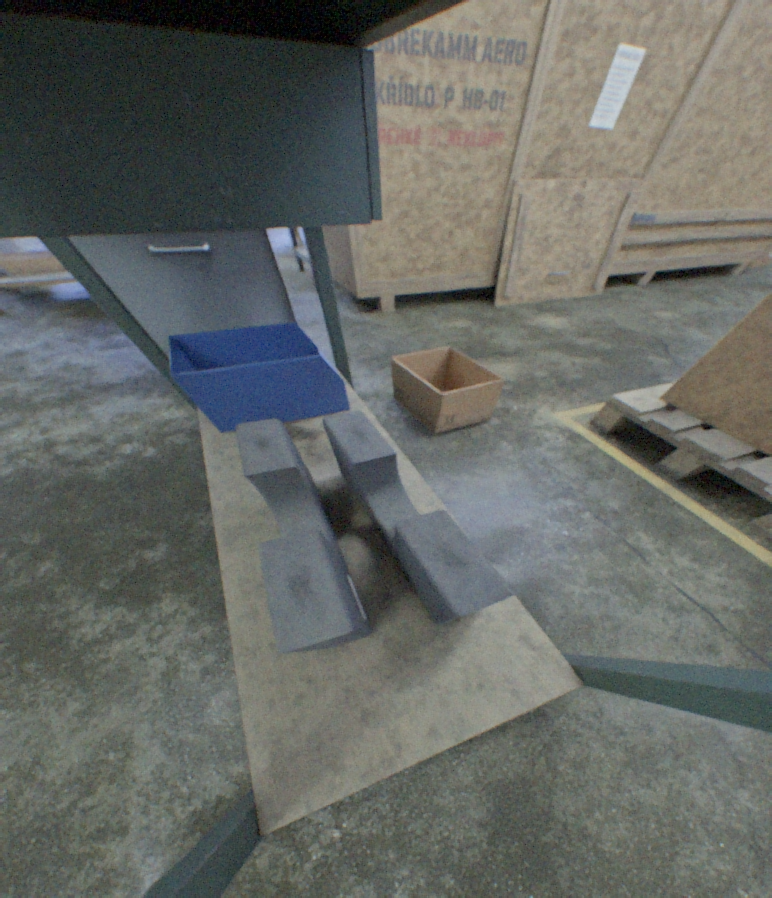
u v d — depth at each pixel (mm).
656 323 1806
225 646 610
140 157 321
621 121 1428
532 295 1976
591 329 1729
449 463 975
